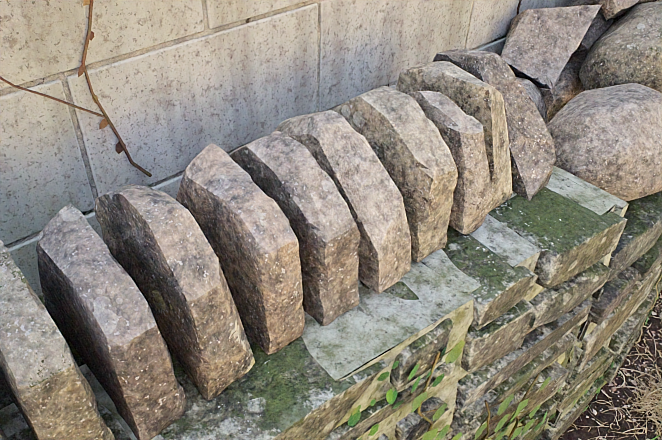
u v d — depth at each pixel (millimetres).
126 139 927
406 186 923
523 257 985
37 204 881
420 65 1087
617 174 1174
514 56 1410
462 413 1106
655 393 1739
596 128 1178
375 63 1230
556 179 1152
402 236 894
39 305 619
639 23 1357
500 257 983
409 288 925
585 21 1412
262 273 743
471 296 926
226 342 733
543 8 1425
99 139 896
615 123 1175
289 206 805
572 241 1012
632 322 1561
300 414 751
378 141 936
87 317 647
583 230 1034
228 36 958
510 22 1473
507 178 1066
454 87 1016
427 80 1054
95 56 830
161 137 968
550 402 1391
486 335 971
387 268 895
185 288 685
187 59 929
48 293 785
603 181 1186
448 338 916
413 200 919
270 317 779
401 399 917
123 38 844
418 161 889
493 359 1038
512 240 1015
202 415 749
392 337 852
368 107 929
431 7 1261
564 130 1221
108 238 829
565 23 1415
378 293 902
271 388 779
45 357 594
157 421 714
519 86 1080
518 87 1080
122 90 881
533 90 1391
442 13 1295
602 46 1383
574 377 1431
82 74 830
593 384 1666
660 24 1345
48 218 904
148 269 749
